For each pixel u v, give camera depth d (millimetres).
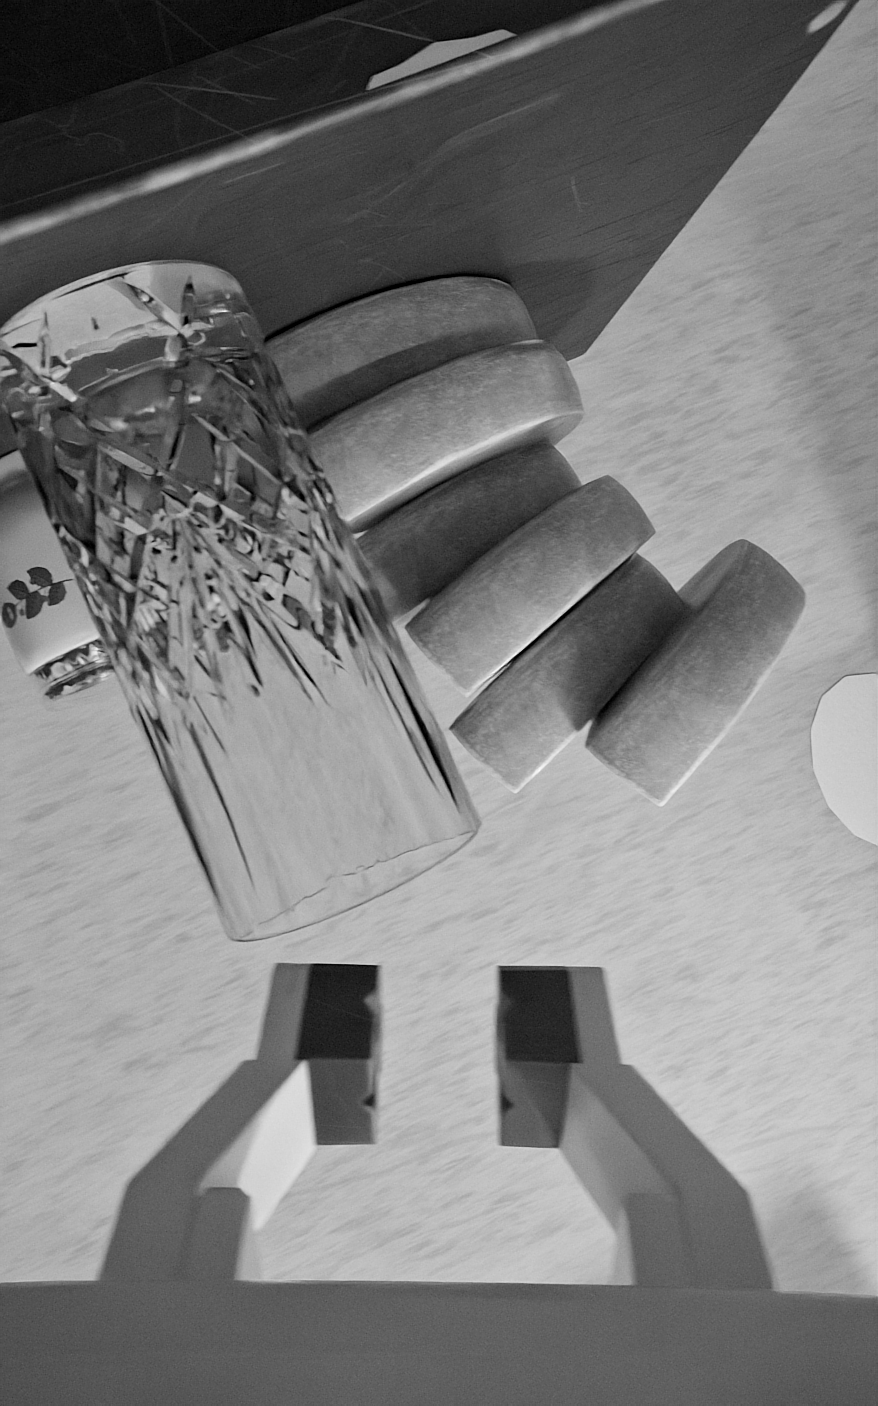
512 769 294
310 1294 93
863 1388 86
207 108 197
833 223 525
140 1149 487
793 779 525
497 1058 140
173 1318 91
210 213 215
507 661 286
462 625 284
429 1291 93
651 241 360
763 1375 87
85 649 297
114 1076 485
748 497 521
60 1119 482
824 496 525
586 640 296
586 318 425
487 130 230
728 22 231
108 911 484
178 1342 89
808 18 247
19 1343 89
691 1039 519
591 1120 122
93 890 483
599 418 511
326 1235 498
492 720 293
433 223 266
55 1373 87
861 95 525
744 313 519
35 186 193
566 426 344
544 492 324
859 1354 89
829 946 528
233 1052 492
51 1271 483
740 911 522
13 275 207
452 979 504
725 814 521
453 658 286
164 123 196
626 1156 116
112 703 483
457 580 287
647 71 235
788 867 525
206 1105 117
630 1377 86
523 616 284
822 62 523
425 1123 503
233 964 491
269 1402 85
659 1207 106
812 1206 528
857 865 529
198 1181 109
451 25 202
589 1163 126
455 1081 505
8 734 478
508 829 507
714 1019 521
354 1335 89
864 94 526
